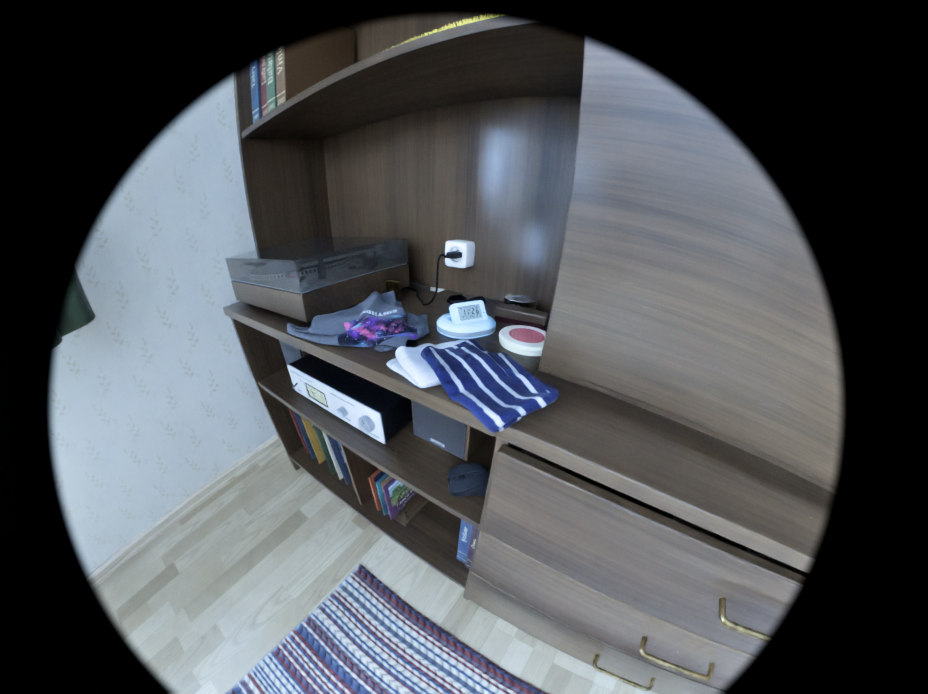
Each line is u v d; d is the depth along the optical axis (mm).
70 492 541
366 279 635
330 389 703
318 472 1086
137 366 686
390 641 707
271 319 625
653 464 291
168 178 538
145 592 676
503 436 351
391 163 662
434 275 793
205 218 697
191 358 846
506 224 606
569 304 346
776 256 177
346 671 628
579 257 308
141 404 730
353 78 333
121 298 575
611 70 169
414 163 631
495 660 672
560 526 364
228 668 570
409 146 609
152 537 838
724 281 225
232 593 759
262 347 883
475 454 678
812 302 170
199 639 614
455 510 557
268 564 863
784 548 187
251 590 780
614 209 257
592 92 194
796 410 223
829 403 190
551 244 576
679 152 186
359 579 854
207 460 1016
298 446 1171
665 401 331
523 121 452
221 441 1052
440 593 834
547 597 490
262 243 740
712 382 282
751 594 224
